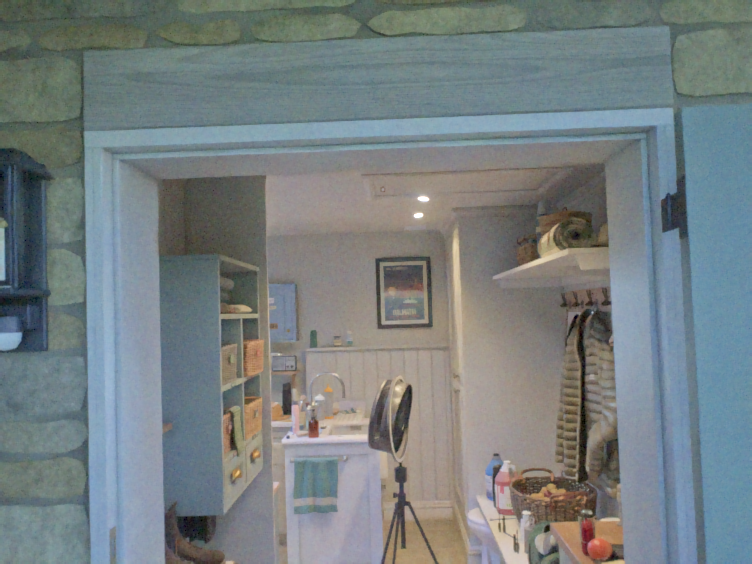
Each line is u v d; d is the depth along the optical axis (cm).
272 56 126.1
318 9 128.5
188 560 227.3
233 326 281.7
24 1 129.0
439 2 127.4
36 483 124.9
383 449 376.1
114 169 131.0
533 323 462.2
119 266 130.2
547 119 124.6
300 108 125.6
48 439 125.1
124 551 127.8
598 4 126.7
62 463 125.2
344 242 587.0
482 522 421.9
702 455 109.2
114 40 128.7
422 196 407.5
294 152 130.5
